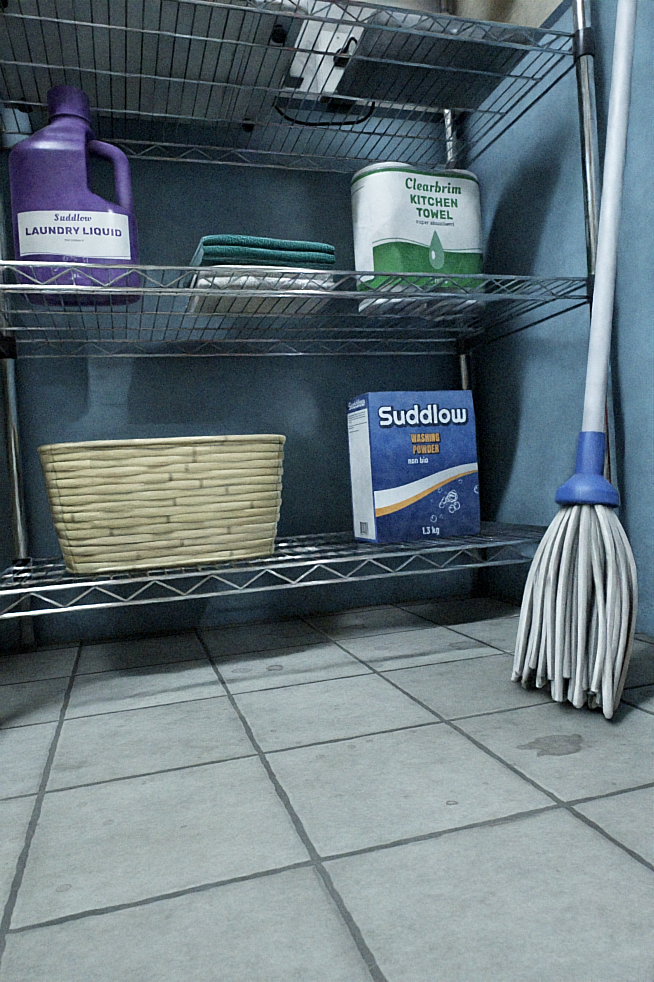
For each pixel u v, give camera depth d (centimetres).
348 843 48.7
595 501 74.3
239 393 129.8
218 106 115.7
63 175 90.0
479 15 134.0
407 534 105.5
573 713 71.3
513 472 132.8
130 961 37.9
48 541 120.1
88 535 86.3
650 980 34.1
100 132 122.8
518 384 129.2
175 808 55.7
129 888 44.9
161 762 65.3
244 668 96.9
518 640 82.1
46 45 97.3
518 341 128.3
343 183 135.9
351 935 38.9
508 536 104.9
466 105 116.9
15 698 89.3
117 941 39.7
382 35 97.2
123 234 92.5
